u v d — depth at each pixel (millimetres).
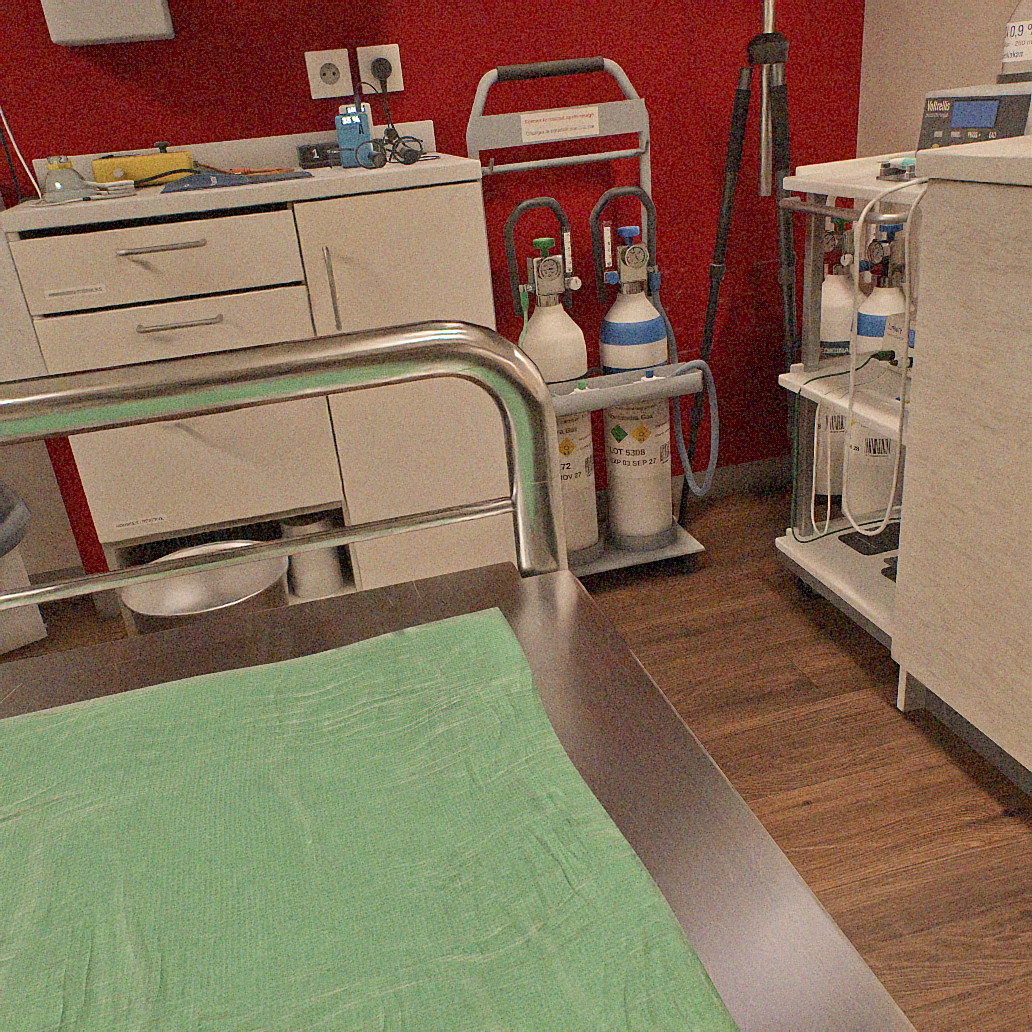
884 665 1767
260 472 1765
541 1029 238
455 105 2011
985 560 1334
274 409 1729
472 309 1753
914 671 1547
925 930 1235
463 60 1984
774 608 1985
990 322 1240
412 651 405
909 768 1511
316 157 1860
